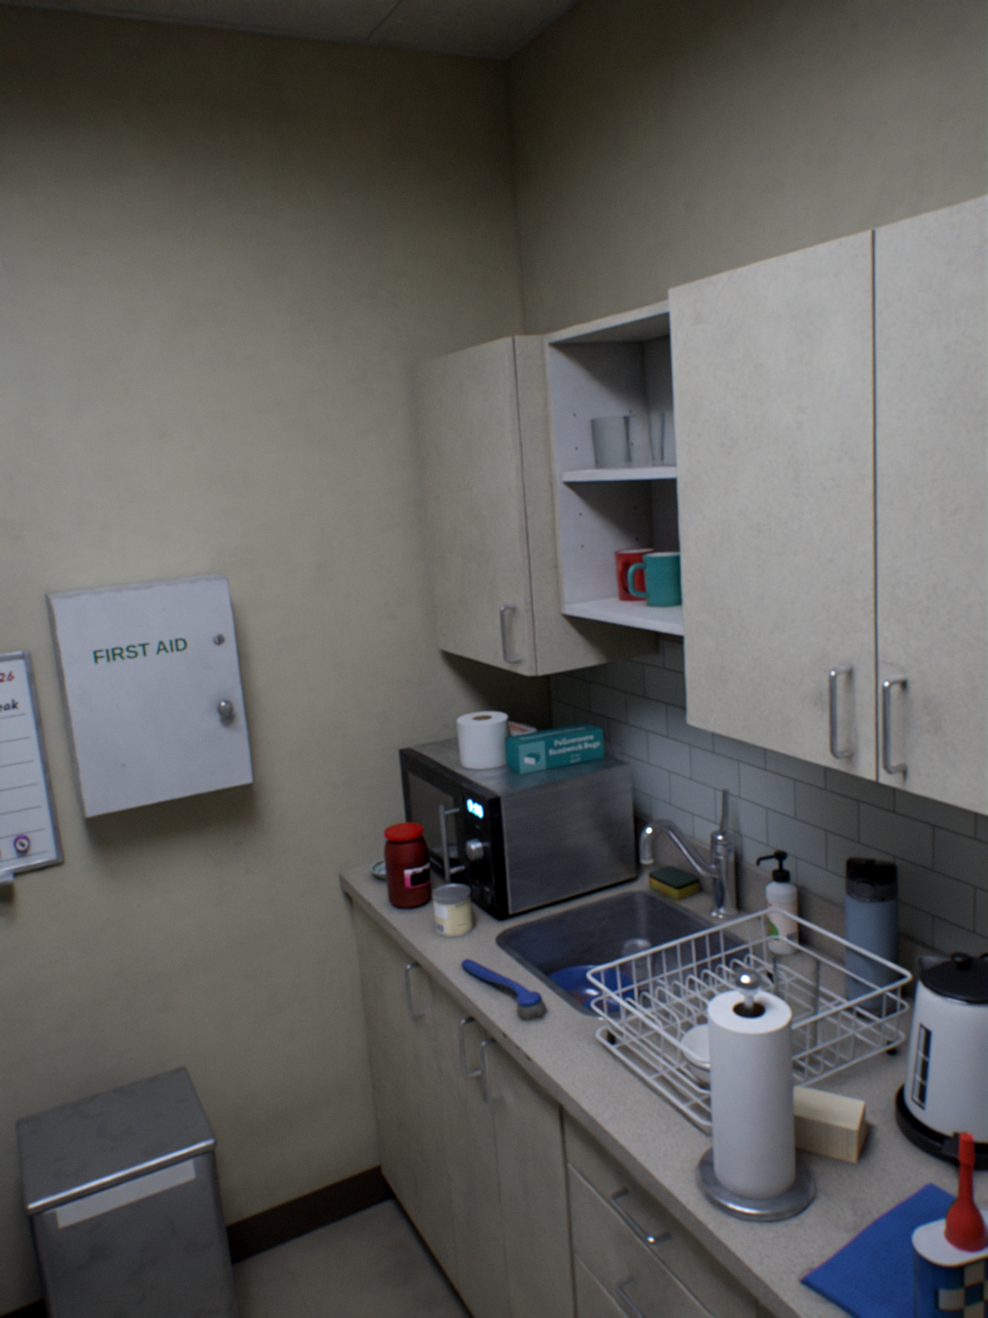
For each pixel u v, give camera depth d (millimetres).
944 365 1113
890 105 1493
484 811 2056
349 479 2344
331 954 2478
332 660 2382
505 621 2122
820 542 1313
